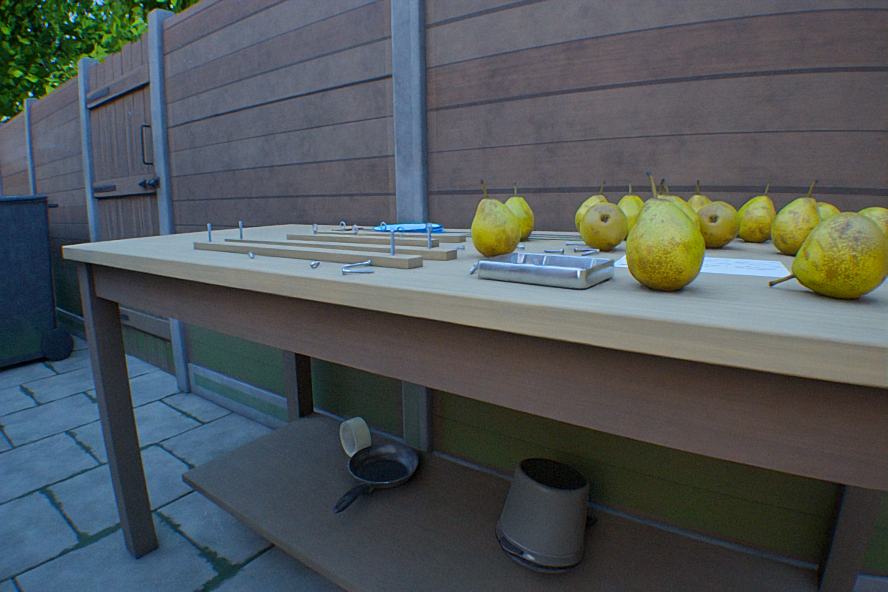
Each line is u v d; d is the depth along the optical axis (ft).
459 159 4.403
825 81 2.762
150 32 7.142
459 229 4.335
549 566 3.024
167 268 2.650
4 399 7.534
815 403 1.120
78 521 4.594
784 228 2.227
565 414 1.528
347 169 5.225
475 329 1.679
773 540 3.294
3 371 8.881
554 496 3.050
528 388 1.592
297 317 2.238
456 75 4.295
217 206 6.789
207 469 4.570
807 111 2.852
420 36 4.373
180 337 7.836
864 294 1.268
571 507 3.058
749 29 2.967
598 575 3.173
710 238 2.517
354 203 5.238
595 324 1.298
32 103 11.763
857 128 2.698
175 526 4.627
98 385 3.906
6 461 5.608
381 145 4.905
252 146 6.131
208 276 2.399
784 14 2.829
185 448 6.194
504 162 4.150
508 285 1.659
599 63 3.576
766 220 2.743
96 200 9.475
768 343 1.062
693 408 1.300
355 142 5.103
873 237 1.206
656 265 1.442
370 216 5.131
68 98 9.870
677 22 3.218
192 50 6.673
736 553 3.248
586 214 2.522
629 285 1.614
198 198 7.061
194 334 7.711
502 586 3.125
